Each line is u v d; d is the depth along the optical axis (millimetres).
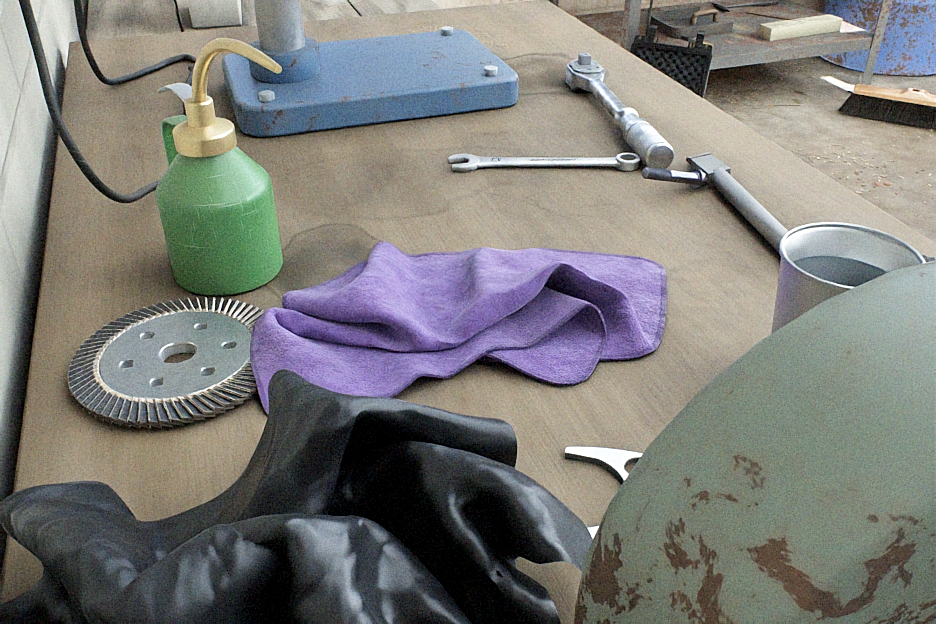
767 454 187
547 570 416
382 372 538
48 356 558
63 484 395
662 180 736
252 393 518
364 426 402
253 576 317
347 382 525
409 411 396
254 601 323
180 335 562
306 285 628
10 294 595
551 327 557
